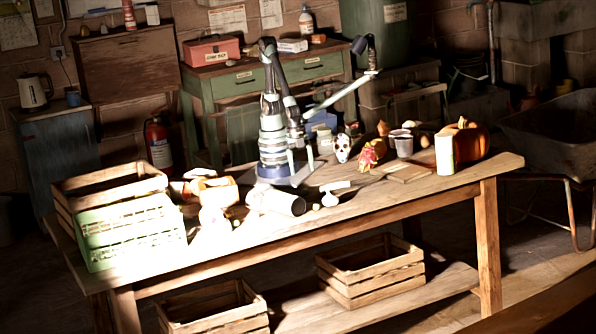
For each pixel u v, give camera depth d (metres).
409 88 5.834
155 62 5.549
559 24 6.564
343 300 3.612
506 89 6.422
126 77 5.490
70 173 5.328
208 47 5.608
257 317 3.405
